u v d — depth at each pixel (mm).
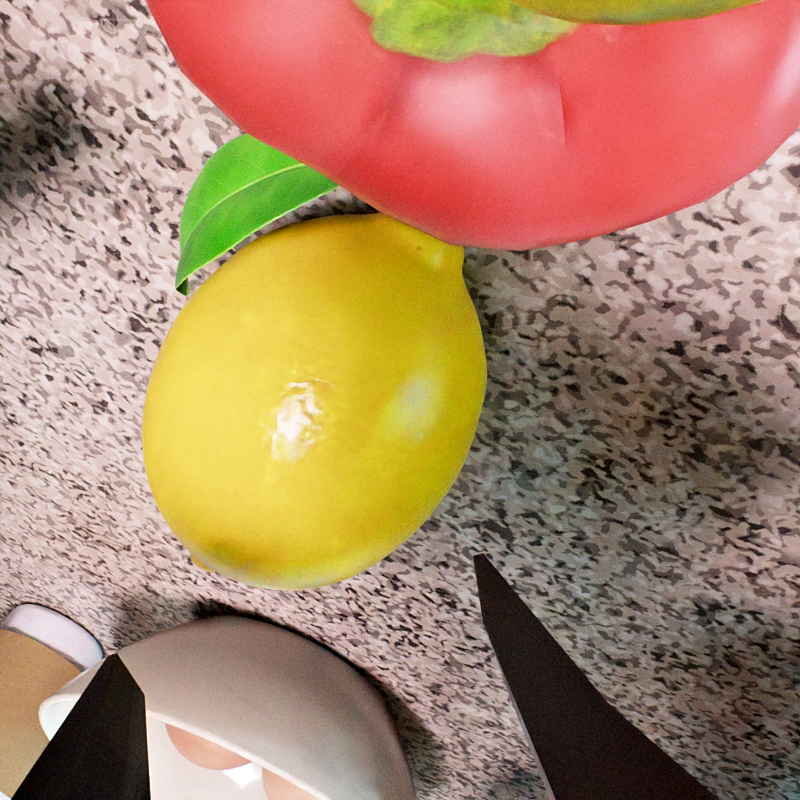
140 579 433
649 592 301
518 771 428
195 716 359
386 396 202
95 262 288
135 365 318
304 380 200
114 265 286
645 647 324
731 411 238
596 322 234
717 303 217
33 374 345
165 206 261
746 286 211
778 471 246
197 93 230
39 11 230
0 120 261
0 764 454
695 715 342
